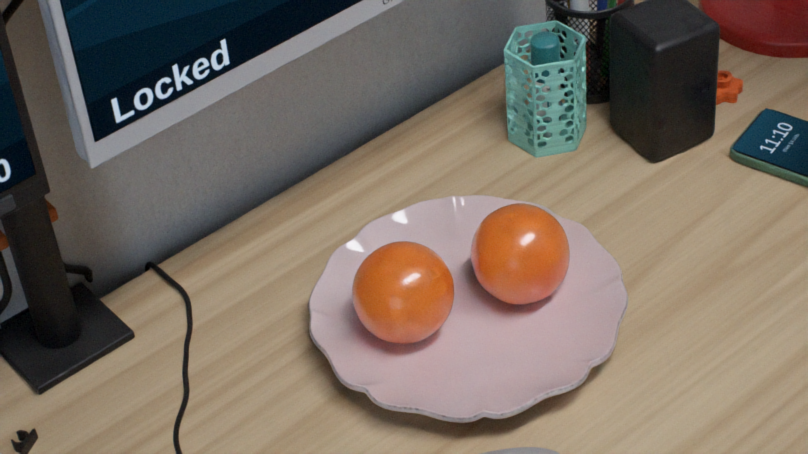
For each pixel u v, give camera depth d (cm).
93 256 131.4
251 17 109.7
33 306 122.7
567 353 119.5
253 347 124.9
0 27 96.8
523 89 136.2
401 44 144.0
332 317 123.4
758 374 118.5
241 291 129.9
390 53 143.6
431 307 118.0
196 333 126.6
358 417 118.6
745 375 118.5
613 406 117.3
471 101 146.6
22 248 118.6
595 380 119.4
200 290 130.3
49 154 123.5
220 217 139.1
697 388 118.0
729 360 119.8
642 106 135.0
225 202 138.6
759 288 125.3
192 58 108.0
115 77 104.4
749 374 118.6
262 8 110.0
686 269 127.6
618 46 134.8
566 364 118.2
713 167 136.9
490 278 121.0
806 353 119.7
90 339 125.9
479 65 152.5
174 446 117.3
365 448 116.2
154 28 104.6
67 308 123.7
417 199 136.8
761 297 124.6
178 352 125.2
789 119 139.3
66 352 125.0
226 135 135.0
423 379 119.2
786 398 116.5
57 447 118.6
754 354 120.1
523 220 120.4
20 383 123.9
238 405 120.4
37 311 122.9
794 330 121.6
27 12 116.1
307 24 113.5
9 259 125.7
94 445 118.5
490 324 123.3
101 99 104.4
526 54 140.1
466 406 115.7
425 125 144.4
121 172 129.2
